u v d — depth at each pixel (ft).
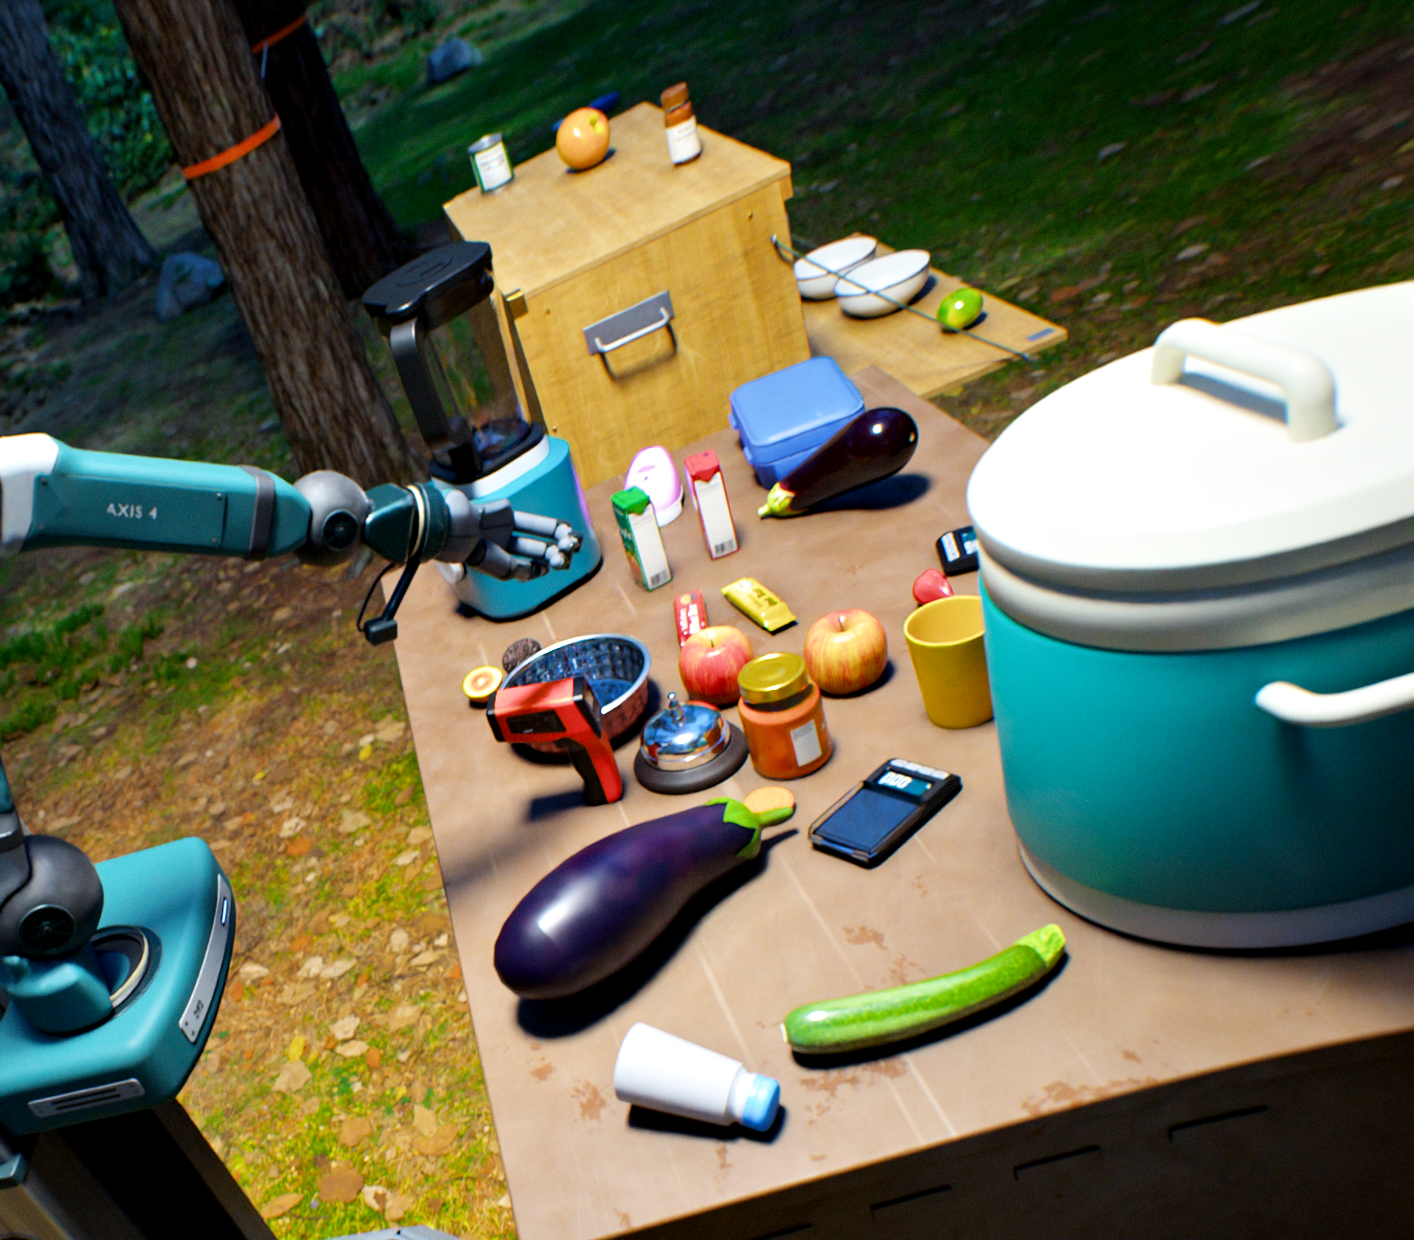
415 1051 7.728
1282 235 10.745
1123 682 2.577
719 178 6.128
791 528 5.052
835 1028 3.028
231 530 3.226
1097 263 11.755
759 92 21.212
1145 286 11.056
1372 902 2.754
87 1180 4.118
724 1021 3.327
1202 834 2.708
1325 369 2.339
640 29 29.780
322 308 12.736
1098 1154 2.943
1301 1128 2.913
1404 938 2.794
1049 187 13.450
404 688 5.386
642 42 28.570
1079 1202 3.056
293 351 12.823
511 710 4.025
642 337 6.232
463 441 4.944
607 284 6.085
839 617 4.067
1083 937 3.080
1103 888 2.962
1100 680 2.611
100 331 30.180
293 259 12.431
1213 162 12.211
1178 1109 2.872
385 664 11.709
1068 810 2.903
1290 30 13.533
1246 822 2.651
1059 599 2.580
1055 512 2.543
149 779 11.918
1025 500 2.616
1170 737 2.596
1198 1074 2.728
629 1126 3.199
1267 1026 2.745
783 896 3.577
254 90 11.813
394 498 3.377
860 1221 3.075
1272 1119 2.895
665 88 24.347
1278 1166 2.988
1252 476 2.366
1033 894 3.235
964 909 3.287
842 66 20.168
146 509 3.128
